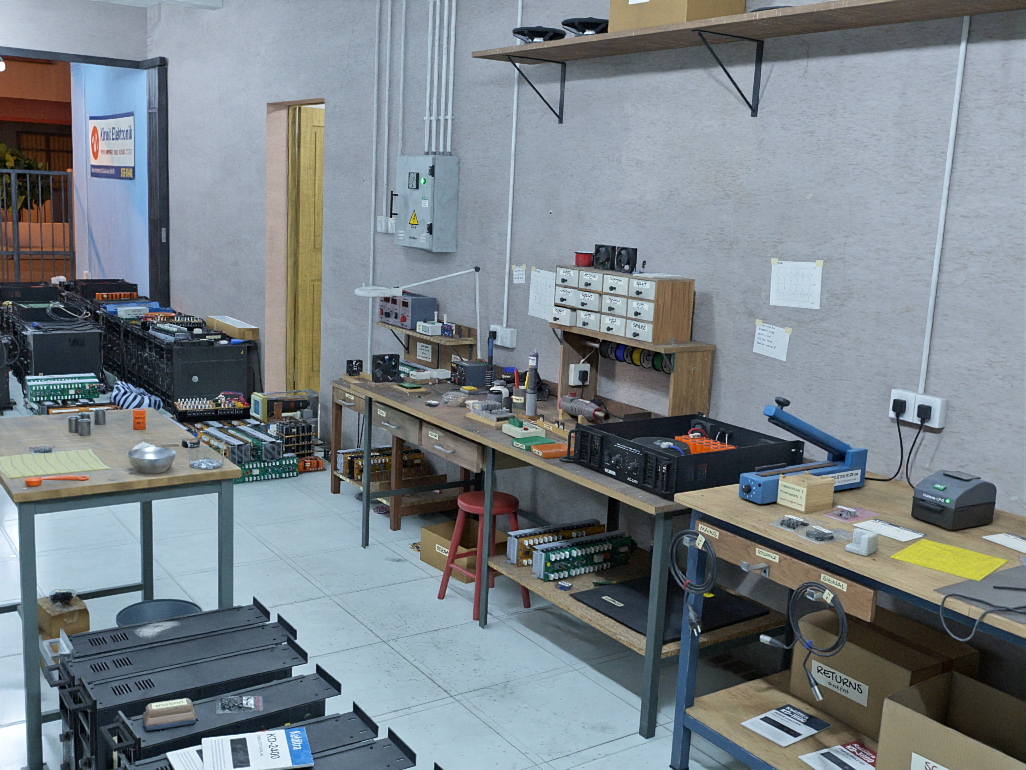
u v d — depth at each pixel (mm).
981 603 2338
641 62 4251
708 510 2970
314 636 4036
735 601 3797
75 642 2787
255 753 2266
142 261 10356
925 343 3245
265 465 6036
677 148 4113
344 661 3840
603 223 4512
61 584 4412
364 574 4696
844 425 3541
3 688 3517
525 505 5135
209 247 8702
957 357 3182
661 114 4174
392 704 3542
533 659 3934
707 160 3984
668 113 4141
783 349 3735
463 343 5319
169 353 7530
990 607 2318
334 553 4940
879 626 3223
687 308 3963
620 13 3828
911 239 3286
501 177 5125
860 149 3419
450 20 5416
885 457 3415
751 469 3457
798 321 3674
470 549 4624
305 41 6892
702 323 4061
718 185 3946
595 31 4167
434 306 5636
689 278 3976
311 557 4873
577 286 4246
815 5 3102
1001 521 2971
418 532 5296
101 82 11205
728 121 3884
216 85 8320
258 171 7709
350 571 4723
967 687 2822
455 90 5420
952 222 3167
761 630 3632
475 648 4002
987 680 3168
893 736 2666
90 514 5318
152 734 2353
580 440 3606
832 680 3153
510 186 5032
